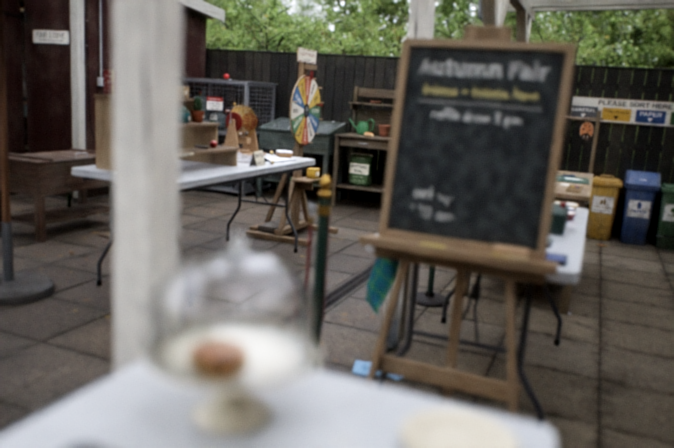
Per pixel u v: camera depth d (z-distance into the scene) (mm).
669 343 3615
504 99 1988
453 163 2051
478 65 2015
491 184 2009
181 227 5688
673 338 3701
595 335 3663
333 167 7185
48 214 5195
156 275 1285
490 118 2005
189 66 7889
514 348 2000
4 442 910
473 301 4141
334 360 3070
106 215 5972
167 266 1315
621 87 6485
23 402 2488
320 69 7697
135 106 1214
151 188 1234
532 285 2303
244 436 969
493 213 2009
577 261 2237
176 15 1230
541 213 1955
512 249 1917
